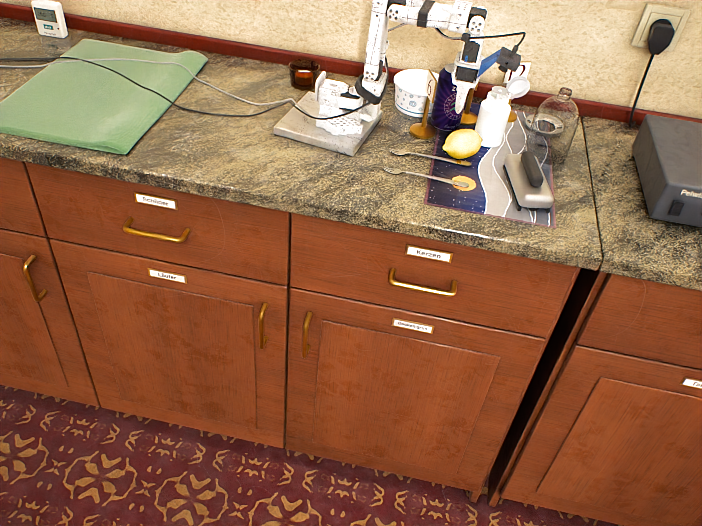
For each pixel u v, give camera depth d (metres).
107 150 1.104
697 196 1.037
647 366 1.159
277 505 1.574
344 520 1.560
